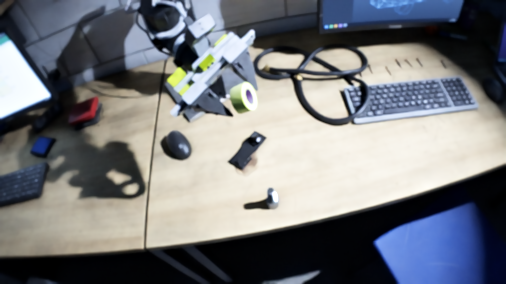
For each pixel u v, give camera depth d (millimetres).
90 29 917
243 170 720
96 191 737
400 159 674
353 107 776
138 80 1023
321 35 1034
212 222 644
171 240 627
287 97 855
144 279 1273
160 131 842
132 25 948
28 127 979
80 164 808
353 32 1026
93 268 1324
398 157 678
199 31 393
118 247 627
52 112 978
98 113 931
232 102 453
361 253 1228
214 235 624
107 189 737
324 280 1182
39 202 737
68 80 1069
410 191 618
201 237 625
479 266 701
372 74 872
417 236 806
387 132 729
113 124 895
